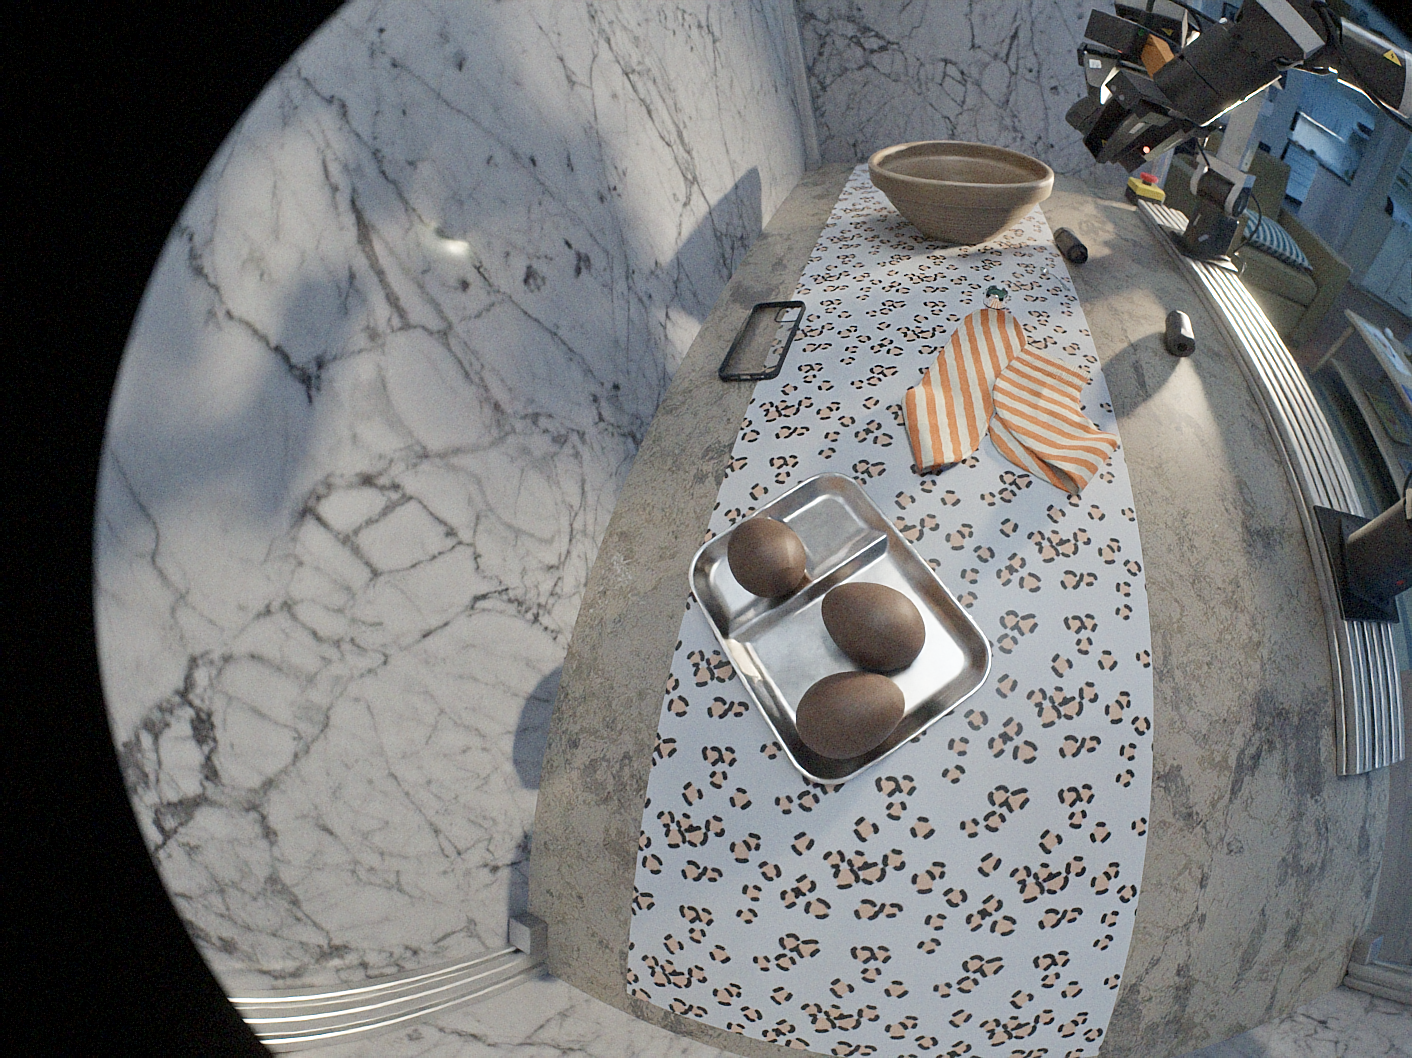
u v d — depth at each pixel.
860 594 0.293
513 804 0.272
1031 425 0.402
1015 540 0.360
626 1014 0.215
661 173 0.349
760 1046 0.207
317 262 0.074
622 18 0.166
